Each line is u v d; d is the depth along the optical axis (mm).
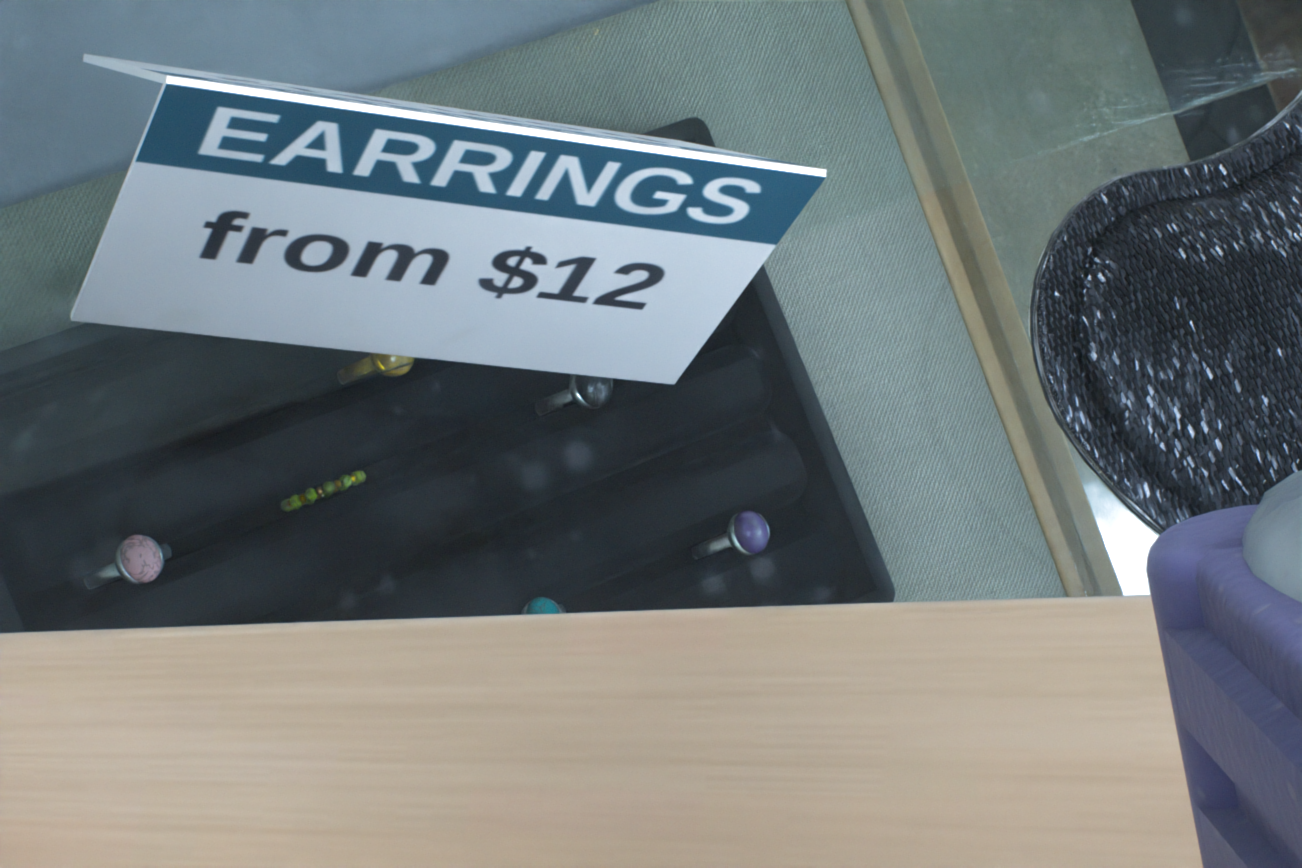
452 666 146
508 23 479
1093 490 1377
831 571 725
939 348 773
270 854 151
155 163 201
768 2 770
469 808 142
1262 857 64
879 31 783
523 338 227
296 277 215
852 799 127
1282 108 1355
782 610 132
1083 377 251
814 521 727
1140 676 119
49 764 165
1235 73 1383
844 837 126
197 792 156
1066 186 1402
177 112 196
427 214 210
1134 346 250
